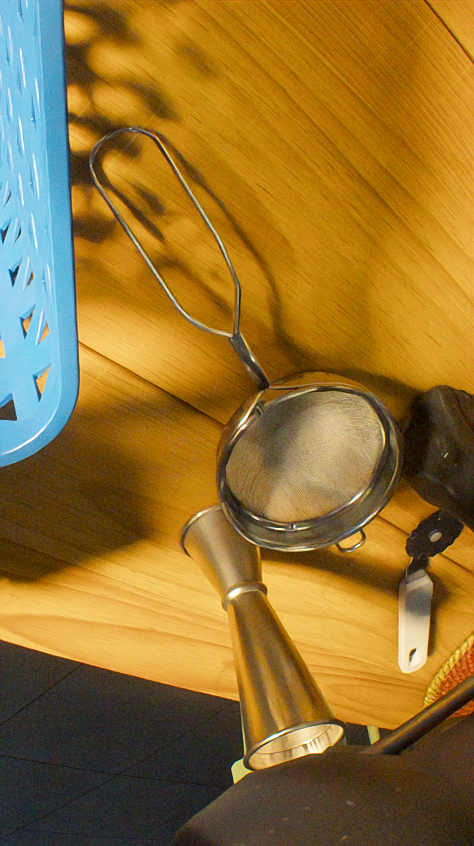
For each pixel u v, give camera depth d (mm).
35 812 2539
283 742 301
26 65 132
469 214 272
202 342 293
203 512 355
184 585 397
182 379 303
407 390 330
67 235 125
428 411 327
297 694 280
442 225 274
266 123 237
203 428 323
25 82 137
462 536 422
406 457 332
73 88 220
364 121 240
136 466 331
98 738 2166
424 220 271
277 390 282
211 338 292
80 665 1857
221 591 340
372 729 812
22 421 160
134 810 2685
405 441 334
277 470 349
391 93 234
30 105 135
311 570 410
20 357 172
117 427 314
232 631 323
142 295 274
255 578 337
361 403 301
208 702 2125
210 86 226
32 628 400
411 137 246
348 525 311
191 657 450
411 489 379
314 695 282
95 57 214
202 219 257
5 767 2217
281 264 275
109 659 434
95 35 209
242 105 231
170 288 274
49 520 345
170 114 230
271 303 286
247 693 293
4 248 201
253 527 314
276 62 223
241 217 259
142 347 290
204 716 2187
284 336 298
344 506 316
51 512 341
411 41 221
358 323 299
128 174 242
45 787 2378
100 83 220
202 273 272
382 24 217
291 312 290
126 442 321
